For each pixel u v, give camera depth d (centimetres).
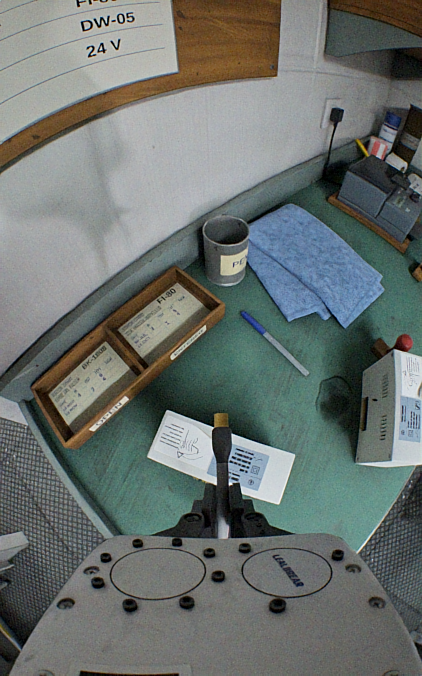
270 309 42.2
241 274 43.5
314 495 30.2
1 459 117.6
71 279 32.7
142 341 40.2
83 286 35.2
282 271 43.5
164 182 32.3
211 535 11.9
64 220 25.8
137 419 35.9
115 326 41.1
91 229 29.6
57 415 36.0
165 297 43.4
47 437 34.2
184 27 13.3
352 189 48.0
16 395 34.2
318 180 59.1
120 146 23.7
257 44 18.9
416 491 99.2
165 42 14.2
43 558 94.7
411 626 57.6
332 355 38.4
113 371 38.4
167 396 37.2
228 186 42.1
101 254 33.7
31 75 10.2
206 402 36.6
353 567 5.5
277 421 34.9
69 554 97.0
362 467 31.1
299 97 33.7
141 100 20.4
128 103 19.8
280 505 30.1
